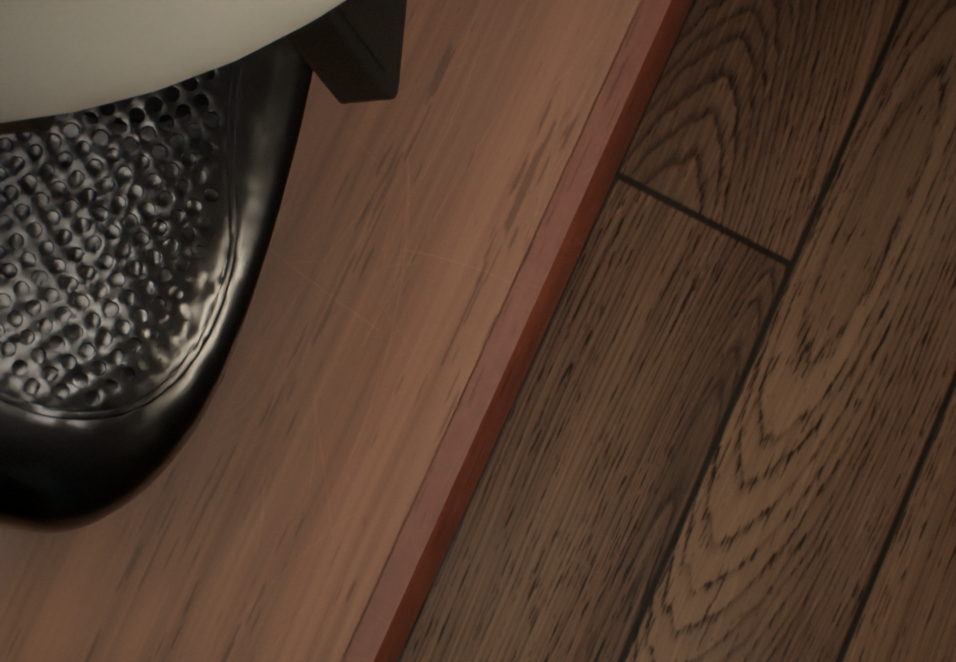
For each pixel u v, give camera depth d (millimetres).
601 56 462
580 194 459
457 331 451
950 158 1521
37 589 428
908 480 1495
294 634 438
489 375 452
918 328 1506
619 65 463
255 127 384
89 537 431
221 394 439
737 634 1459
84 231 374
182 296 378
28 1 129
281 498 440
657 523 1452
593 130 461
